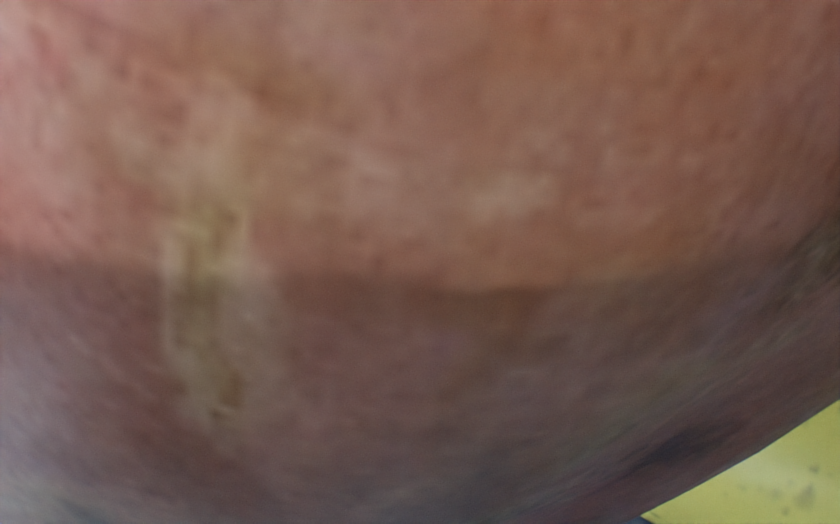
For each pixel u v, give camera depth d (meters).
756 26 0.099
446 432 0.113
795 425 0.141
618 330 0.109
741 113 0.101
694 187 0.103
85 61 0.102
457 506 0.122
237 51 0.099
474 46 0.097
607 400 0.115
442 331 0.107
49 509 0.130
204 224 0.104
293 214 0.103
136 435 0.118
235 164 0.102
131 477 0.122
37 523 0.133
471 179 0.101
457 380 0.110
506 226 0.103
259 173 0.102
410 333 0.107
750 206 0.106
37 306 0.113
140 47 0.100
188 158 0.102
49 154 0.106
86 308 0.111
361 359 0.109
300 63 0.098
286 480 0.118
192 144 0.102
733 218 0.106
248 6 0.097
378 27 0.097
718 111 0.101
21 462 0.127
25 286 0.113
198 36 0.099
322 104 0.099
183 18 0.099
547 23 0.097
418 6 0.096
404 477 0.117
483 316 0.106
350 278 0.105
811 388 0.133
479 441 0.115
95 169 0.105
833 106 0.103
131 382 0.114
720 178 0.103
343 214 0.102
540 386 0.111
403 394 0.111
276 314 0.107
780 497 0.218
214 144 0.102
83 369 0.115
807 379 0.131
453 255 0.104
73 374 0.116
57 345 0.115
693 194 0.103
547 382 0.111
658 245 0.105
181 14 0.099
